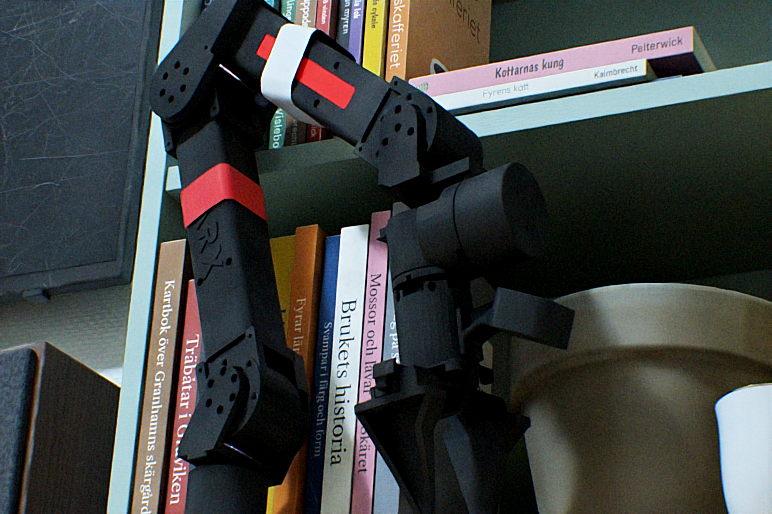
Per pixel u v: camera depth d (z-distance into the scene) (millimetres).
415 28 1689
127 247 2011
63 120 2104
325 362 1575
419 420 1334
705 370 1458
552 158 1600
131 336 1656
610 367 1472
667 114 1526
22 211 2083
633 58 1560
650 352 1459
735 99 1498
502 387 1710
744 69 1495
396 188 1426
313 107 1520
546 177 1629
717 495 1447
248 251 1534
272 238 1644
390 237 1423
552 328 1354
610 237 1715
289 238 1635
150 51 2093
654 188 1632
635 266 1761
